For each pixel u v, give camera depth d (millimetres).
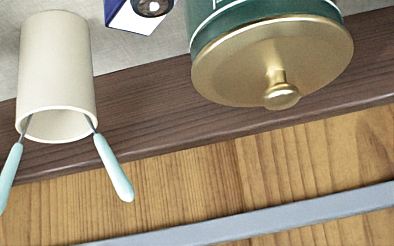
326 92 441
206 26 331
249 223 421
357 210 406
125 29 287
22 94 378
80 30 408
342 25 325
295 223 413
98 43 454
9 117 502
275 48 325
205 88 361
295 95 337
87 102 383
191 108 462
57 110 425
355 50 450
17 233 476
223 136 452
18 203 488
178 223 447
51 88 371
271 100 338
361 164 432
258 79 354
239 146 462
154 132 461
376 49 446
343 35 327
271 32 312
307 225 418
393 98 432
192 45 349
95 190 476
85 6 407
